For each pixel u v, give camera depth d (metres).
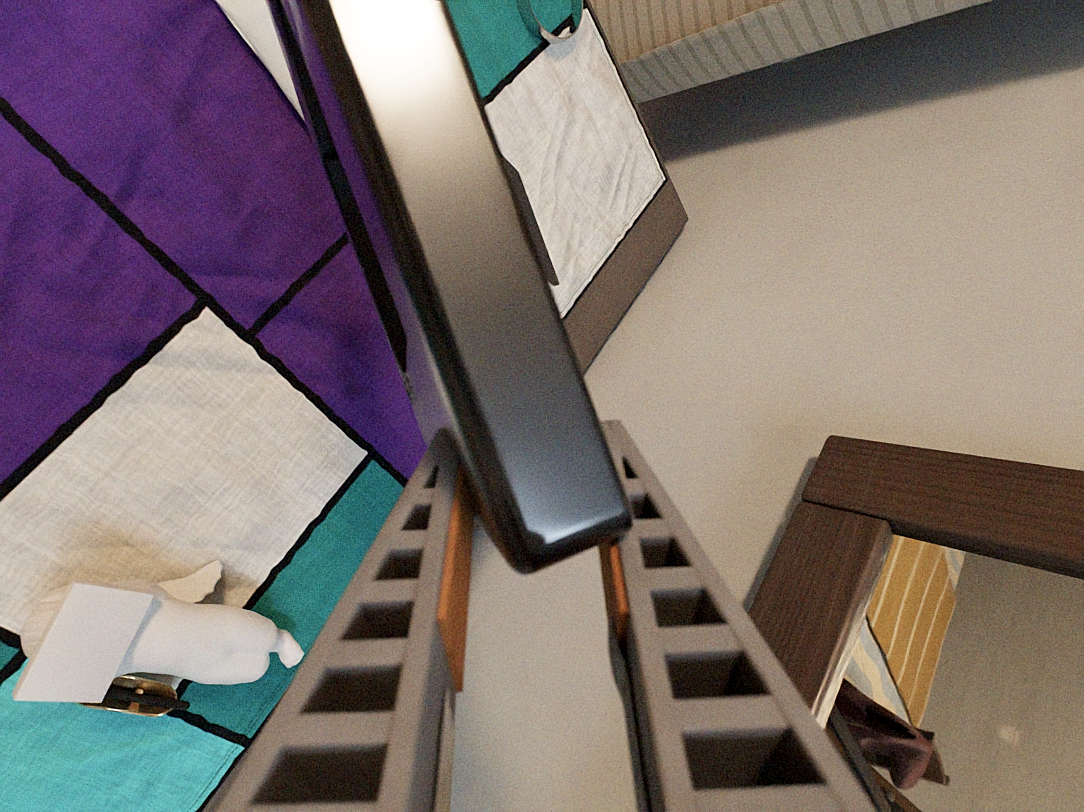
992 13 0.636
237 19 0.334
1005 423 0.340
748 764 0.060
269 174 0.363
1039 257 0.401
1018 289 0.394
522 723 0.374
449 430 0.085
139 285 0.324
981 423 0.347
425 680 0.061
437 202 0.068
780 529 0.370
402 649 0.064
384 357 0.427
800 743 0.054
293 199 0.374
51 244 0.296
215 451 0.359
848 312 0.460
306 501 0.400
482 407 0.068
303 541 0.401
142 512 0.336
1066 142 0.457
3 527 0.295
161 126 0.322
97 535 0.323
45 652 0.261
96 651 0.277
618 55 0.791
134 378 0.327
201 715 0.368
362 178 0.071
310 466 0.399
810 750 0.053
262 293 0.367
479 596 0.464
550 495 0.069
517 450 0.069
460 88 0.069
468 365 0.068
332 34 0.066
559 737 0.355
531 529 0.069
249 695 0.387
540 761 0.351
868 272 0.477
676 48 0.669
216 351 0.353
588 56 0.530
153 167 0.322
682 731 0.055
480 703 0.399
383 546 0.077
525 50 0.482
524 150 0.492
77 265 0.304
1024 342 0.366
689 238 0.652
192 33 0.327
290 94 0.356
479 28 0.451
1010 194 0.452
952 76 0.596
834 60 0.756
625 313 0.620
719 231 0.631
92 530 0.321
